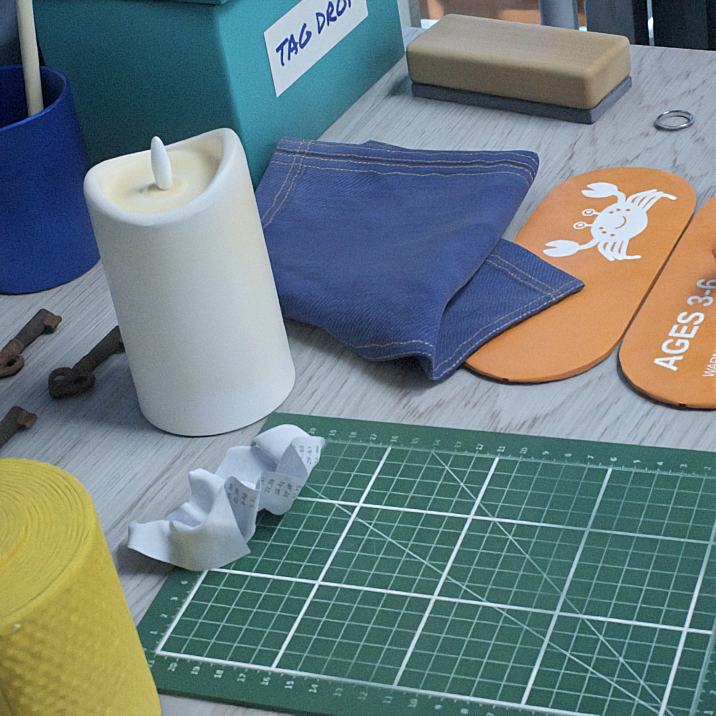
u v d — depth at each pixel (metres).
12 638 0.582
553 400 0.803
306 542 0.743
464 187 0.942
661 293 0.853
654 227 0.904
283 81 1.009
